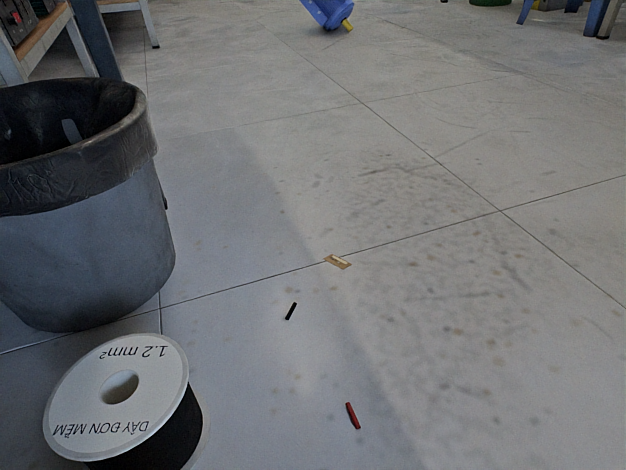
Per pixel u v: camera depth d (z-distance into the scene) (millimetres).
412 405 448
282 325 545
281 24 2122
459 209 738
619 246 640
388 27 1952
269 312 564
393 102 1171
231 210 768
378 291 587
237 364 500
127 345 408
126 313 566
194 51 1749
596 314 536
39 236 438
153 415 348
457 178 823
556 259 622
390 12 2248
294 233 703
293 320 551
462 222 707
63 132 621
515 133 976
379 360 495
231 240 696
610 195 751
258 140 1008
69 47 1899
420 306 560
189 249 682
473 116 1067
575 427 422
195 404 422
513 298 564
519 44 1603
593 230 674
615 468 391
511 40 1656
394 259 639
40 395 479
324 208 760
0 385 493
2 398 479
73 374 384
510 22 1913
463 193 779
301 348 515
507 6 2220
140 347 405
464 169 851
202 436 428
